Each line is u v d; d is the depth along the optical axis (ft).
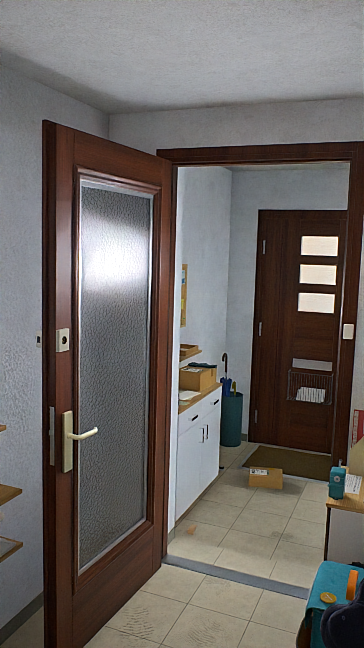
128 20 5.798
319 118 8.657
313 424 16.579
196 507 12.923
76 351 7.421
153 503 9.826
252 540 11.506
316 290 16.139
